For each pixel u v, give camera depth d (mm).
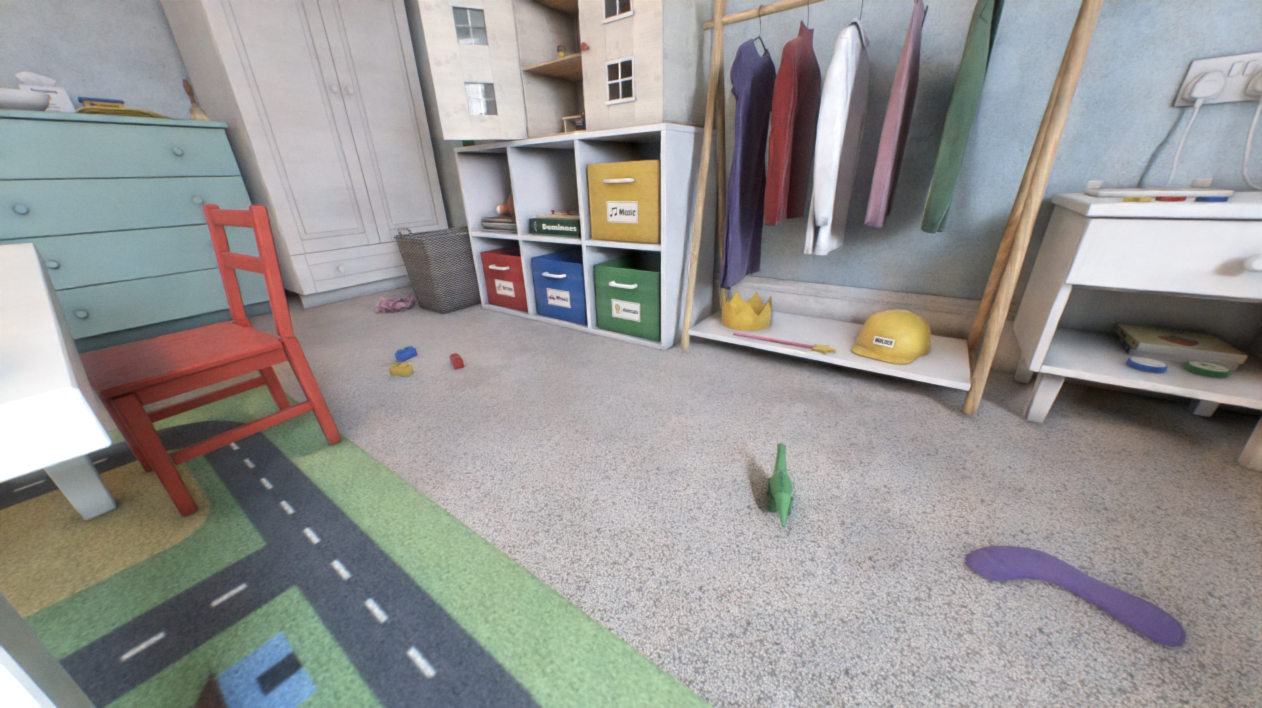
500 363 1419
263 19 1769
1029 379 1151
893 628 560
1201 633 540
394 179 2314
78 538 753
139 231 1674
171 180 1715
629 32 1195
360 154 2156
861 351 1178
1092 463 848
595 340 1587
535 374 1329
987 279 1203
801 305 1516
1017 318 1146
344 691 509
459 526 750
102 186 1579
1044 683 495
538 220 1662
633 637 561
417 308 2083
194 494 851
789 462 884
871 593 607
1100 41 947
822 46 1246
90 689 522
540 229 1672
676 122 1291
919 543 684
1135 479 802
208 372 783
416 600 617
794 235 1471
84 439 179
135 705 504
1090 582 600
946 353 1156
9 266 495
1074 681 496
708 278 1644
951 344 1212
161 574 675
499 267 1842
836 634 555
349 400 1212
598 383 1255
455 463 922
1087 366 903
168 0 1821
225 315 1982
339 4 1965
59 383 178
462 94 1436
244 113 1778
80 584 663
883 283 1359
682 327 1545
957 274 1239
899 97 906
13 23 1625
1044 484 798
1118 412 1014
